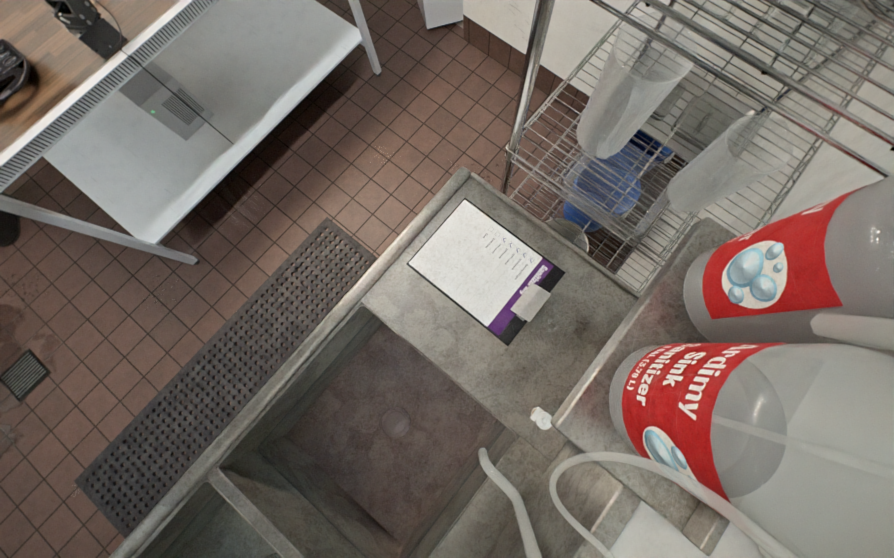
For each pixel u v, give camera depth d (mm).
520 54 1757
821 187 577
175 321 1624
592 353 694
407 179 1764
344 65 1915
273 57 1656
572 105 1802
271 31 1688
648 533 393
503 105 1849
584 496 488
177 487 640
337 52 1657
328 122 1840
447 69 1901
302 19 1701
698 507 346
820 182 590
